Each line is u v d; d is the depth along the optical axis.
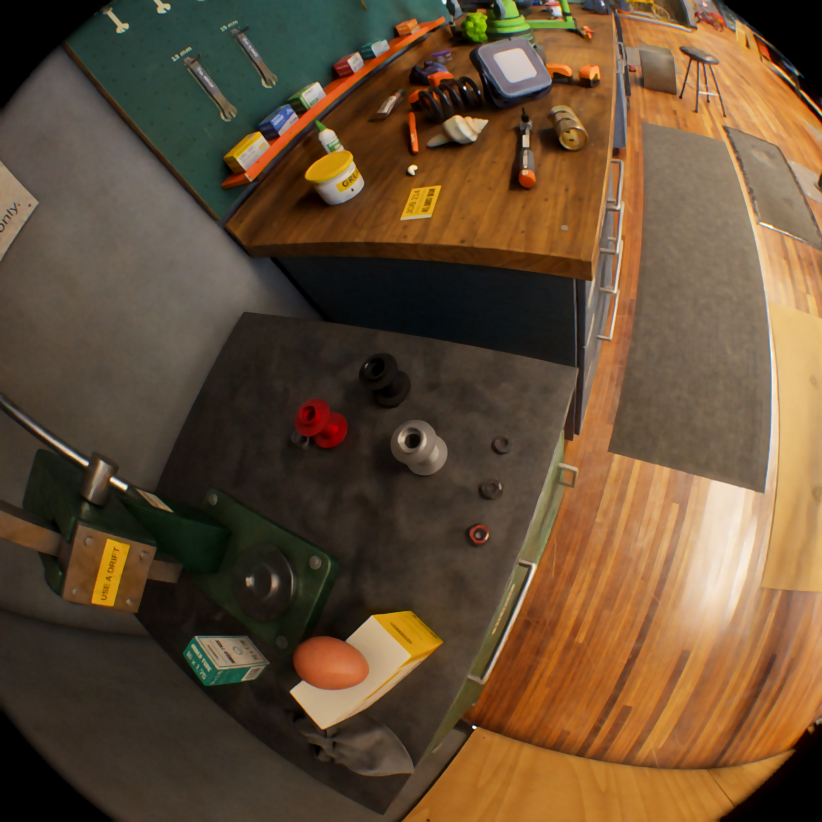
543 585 1.127
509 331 0.790
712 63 1.244
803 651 0.626
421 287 0.767
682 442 1.134
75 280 0.488
